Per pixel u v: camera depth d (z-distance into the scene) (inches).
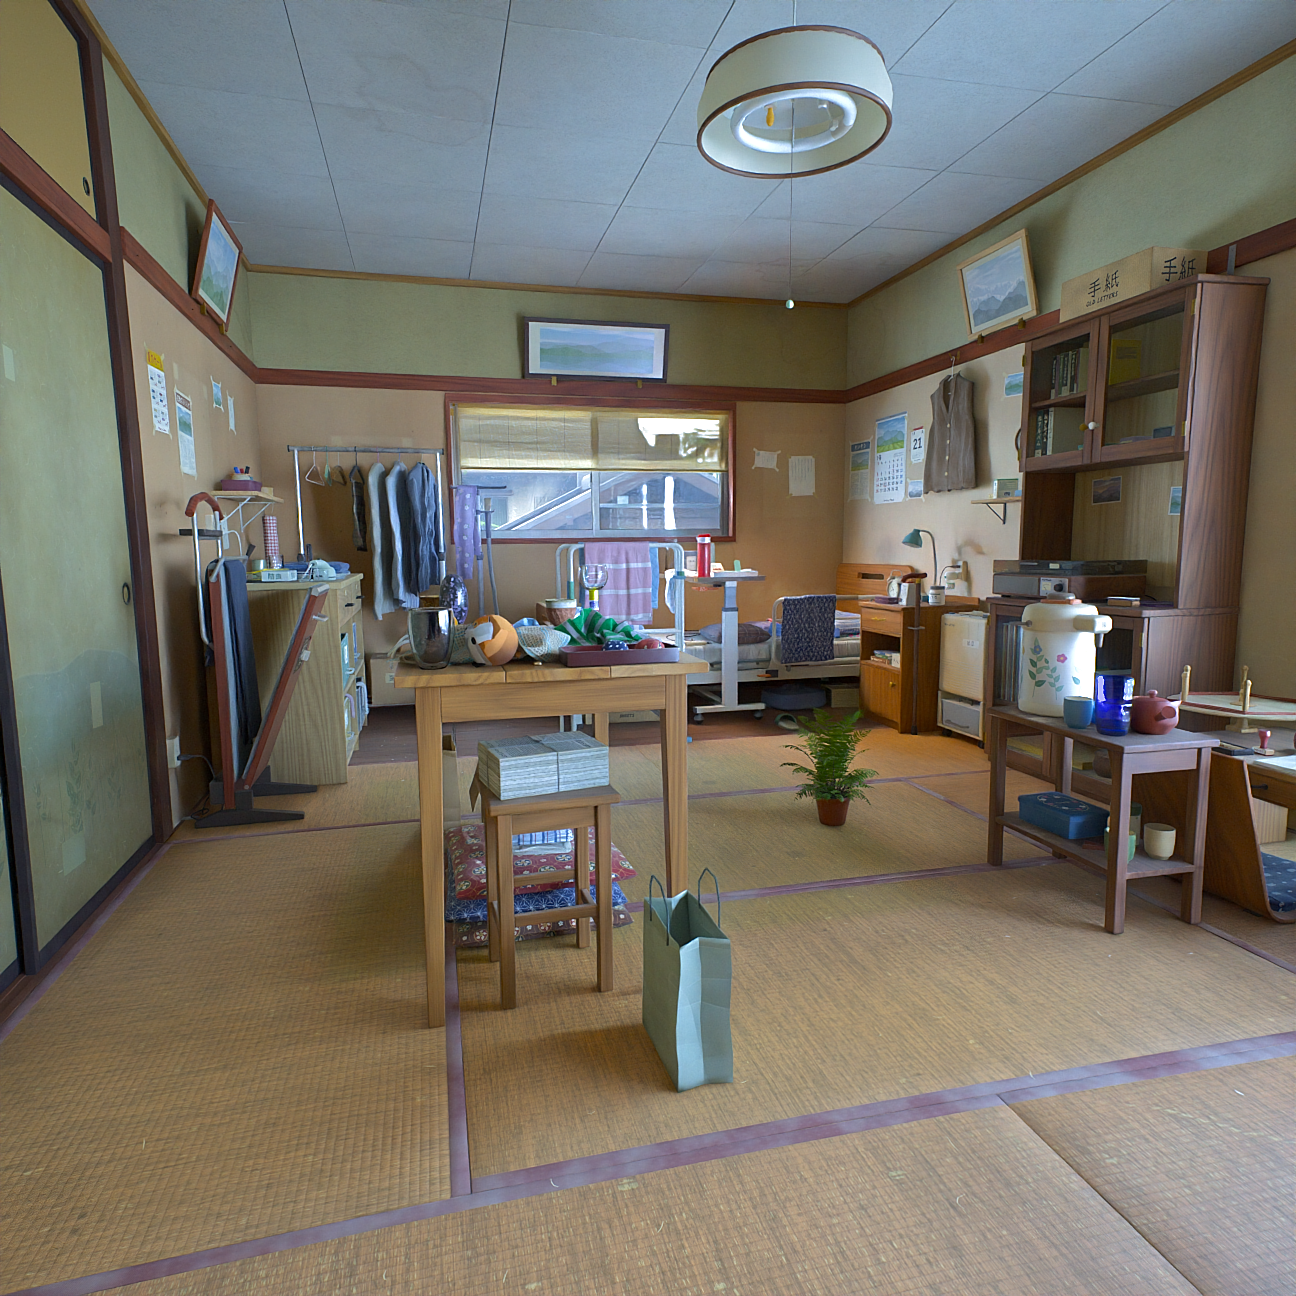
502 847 65.97
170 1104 57.20
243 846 105.58
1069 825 87.77
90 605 89.64
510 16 96.44
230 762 112.61
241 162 132.07
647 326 196.39
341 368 185.48
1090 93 115.11
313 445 185.88
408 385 188.38
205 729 130.11
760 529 213.47
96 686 90.25
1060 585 122.00
